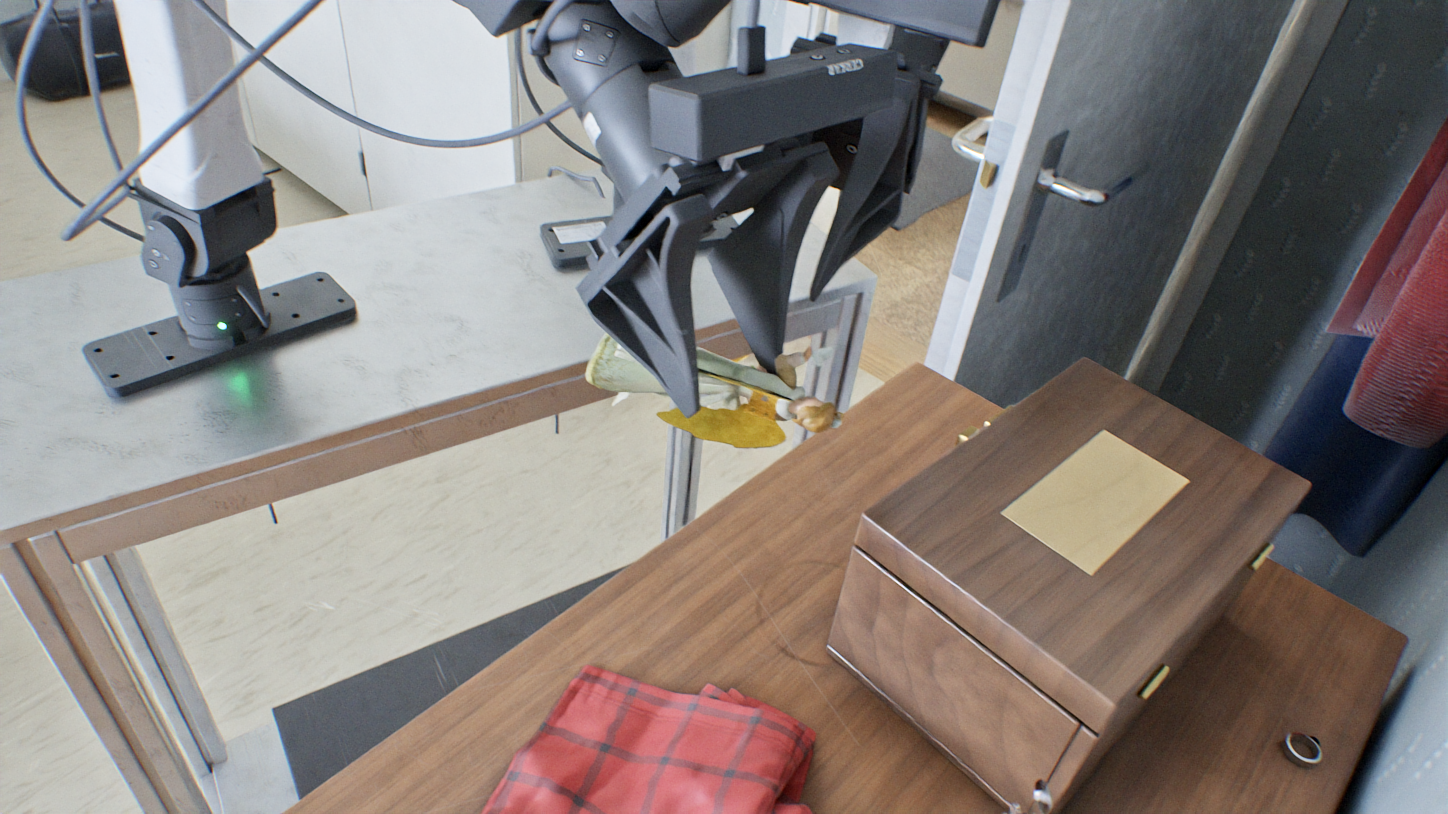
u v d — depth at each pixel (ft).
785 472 2.511
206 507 2.305
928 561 1.728
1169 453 2.020
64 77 9.757
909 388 2.833
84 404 2.366
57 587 2.209
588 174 3.526
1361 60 4.499
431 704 4.115
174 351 2.500
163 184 2.191
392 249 3.024
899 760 1.903
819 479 2.501
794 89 1.295
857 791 1.845
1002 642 1.661
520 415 2.676
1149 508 1.881
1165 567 1.767
